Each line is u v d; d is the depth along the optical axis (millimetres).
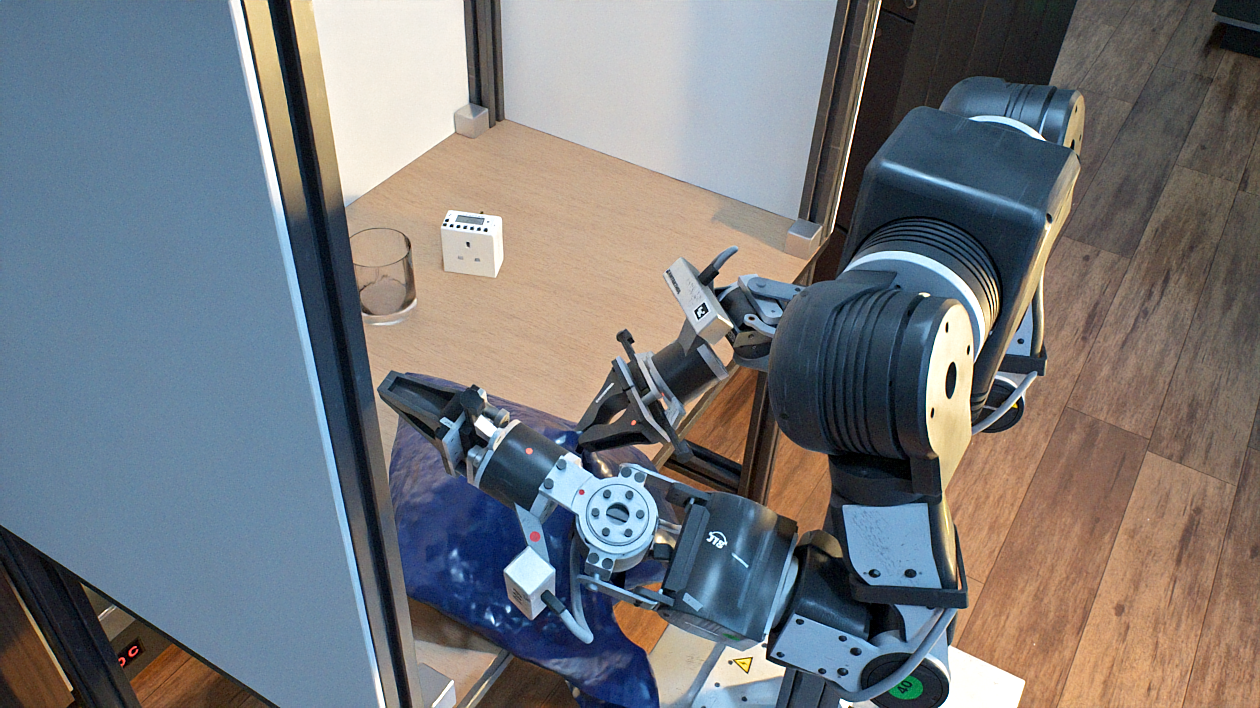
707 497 741
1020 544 2035
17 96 566
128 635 1664
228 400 641
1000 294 668
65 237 631
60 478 885
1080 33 3757
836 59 1301
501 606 968
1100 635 1890
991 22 2073
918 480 616
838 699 1055
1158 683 1822
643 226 1493
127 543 891
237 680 1001
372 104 1466
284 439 632
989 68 2167
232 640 892
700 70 1459
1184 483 2171
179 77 482
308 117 500
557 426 1086
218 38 451
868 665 702
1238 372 2434
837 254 2303
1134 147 3177
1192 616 1928
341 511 653
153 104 505
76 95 535
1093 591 1960
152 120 513
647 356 1024
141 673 1758
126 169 551
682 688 1250
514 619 972
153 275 601
